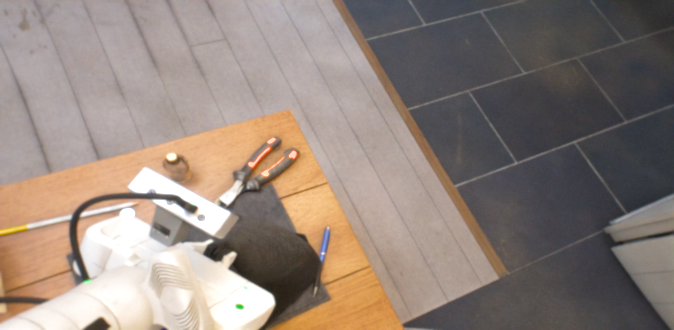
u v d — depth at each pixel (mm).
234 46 1818
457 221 1690
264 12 1911
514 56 2062
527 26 2149
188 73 1734
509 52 2069
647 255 1609
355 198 1653
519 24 2145
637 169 1932
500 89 1973
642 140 1998
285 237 717
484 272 1630
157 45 1758
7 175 1476
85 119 1592
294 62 1840
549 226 1751
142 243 467
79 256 407
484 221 1710
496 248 1675
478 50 2038
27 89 1599
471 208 1722
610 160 1926
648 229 1616
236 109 1710
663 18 2327
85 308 343
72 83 1636
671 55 2235
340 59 1886
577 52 2139
